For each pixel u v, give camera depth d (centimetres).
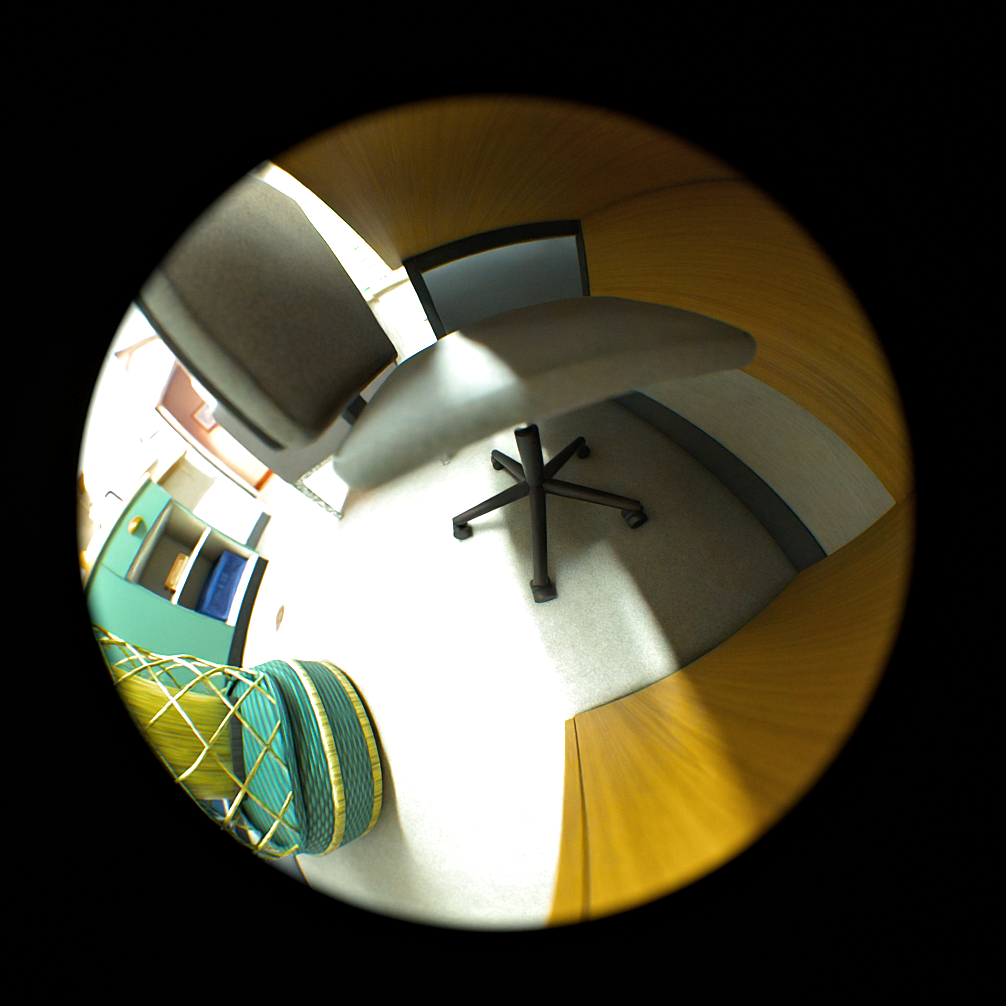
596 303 20.9
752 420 29.6
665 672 28.2
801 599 14.5
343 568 69.8
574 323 13.9
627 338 10.9
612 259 34.8
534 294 56.9
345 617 56.3
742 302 15.7
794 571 24.8
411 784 25.1
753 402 27.6
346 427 60.6
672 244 18.9
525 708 32.3
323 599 63.6
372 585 60.9
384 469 13.4
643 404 65.0
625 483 55.5
